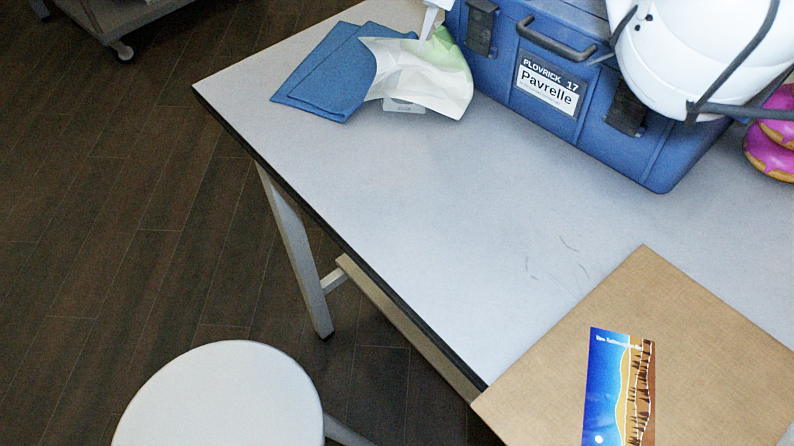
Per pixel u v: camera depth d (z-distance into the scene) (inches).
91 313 59.92
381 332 57.58
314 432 30.19
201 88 30.88
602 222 24.36
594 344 20.60
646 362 20.12
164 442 30.18
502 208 25.00
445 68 28.11
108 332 58.46
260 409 31.15
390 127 28.50
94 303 60.68
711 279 22.43
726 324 20.96
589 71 23.57
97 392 54.44
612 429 18.69
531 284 22.52
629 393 19.43
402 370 54.97
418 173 26.46
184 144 75.76
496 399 19.50
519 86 27.01
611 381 19.72
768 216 24.31
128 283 62.16
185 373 32.52
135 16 85.08
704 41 10.33
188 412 31.16
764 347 20.37
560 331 20.97
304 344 56.99
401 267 23.20
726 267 22.76
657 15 10.96
